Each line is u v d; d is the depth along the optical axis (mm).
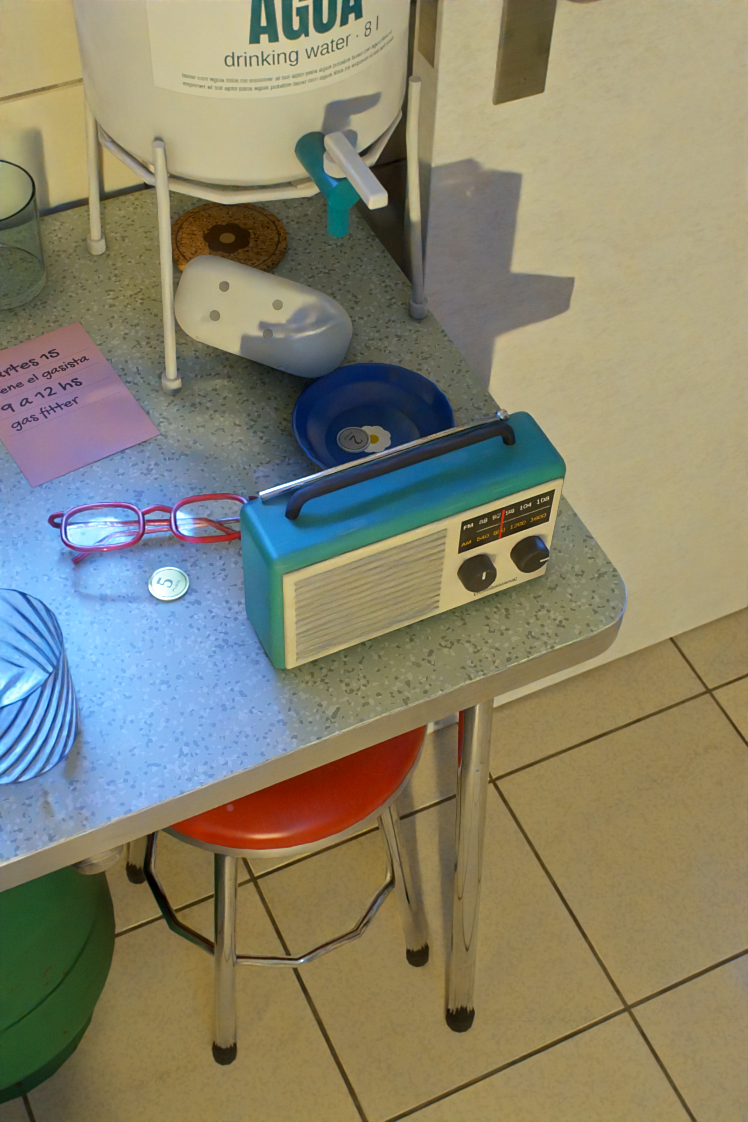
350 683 882
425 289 1158
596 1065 1500
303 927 1583
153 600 916
